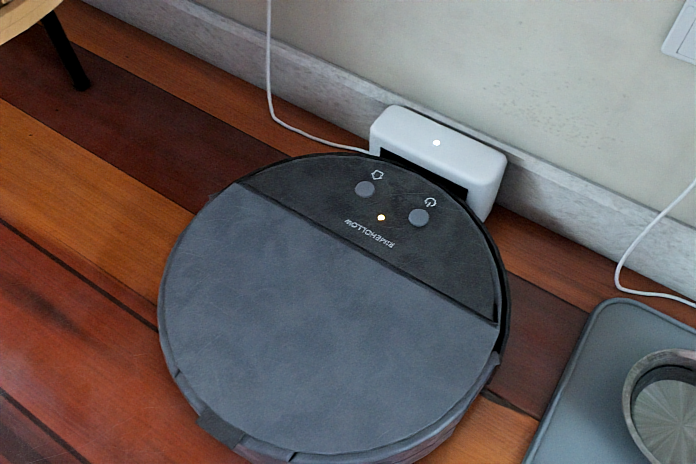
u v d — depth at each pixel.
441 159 0.624
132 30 0.896
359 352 0.513
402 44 0.631
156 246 0.683
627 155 0.568
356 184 0.614
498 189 0.692
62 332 0.625
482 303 0.538
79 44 0.879
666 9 0.451
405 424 0.479
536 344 0.613
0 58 0.864
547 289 0.648
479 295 0.542
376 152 0.668
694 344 0.609
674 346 0.608
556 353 0.608
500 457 0.552
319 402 0.490
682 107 0.500
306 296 0.543
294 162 0.631
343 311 0.535
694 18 0.436
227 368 0.506
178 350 0.516
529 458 0.544
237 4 0.741
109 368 0.603
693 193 0.556
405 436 0.474
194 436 0.565
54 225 0.700
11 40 0.886
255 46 0.762
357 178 0.618
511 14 0.530
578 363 0.598
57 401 0.584
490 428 0.567
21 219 0.705
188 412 0.577
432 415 0.483
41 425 0.572
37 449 0.559
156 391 0.589
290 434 0.476
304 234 0.581
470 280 0.551
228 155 0.758
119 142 0.772
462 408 0.490
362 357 0.511
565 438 0.558
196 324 0.529
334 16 0.659
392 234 0.580
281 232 0.582
